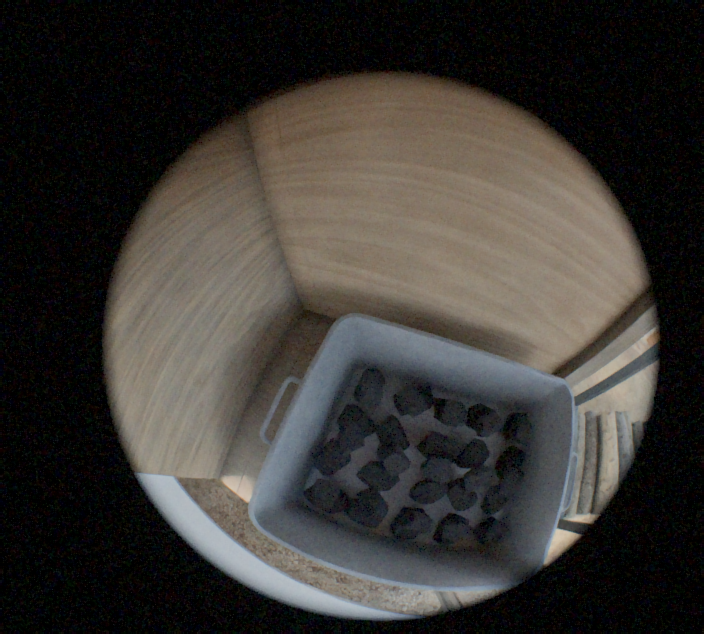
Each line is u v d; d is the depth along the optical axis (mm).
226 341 305
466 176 165
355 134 151
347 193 236
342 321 335
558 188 116
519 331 338
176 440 194
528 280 246
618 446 292
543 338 321
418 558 193
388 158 175
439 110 100
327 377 337
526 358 390
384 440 336
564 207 130
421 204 222
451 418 325
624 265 120
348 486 327
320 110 119
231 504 444
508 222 192
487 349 421
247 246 280
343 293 437
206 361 264
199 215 159
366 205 247
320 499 250
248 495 291
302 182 229
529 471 278
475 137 116
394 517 292
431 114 108
